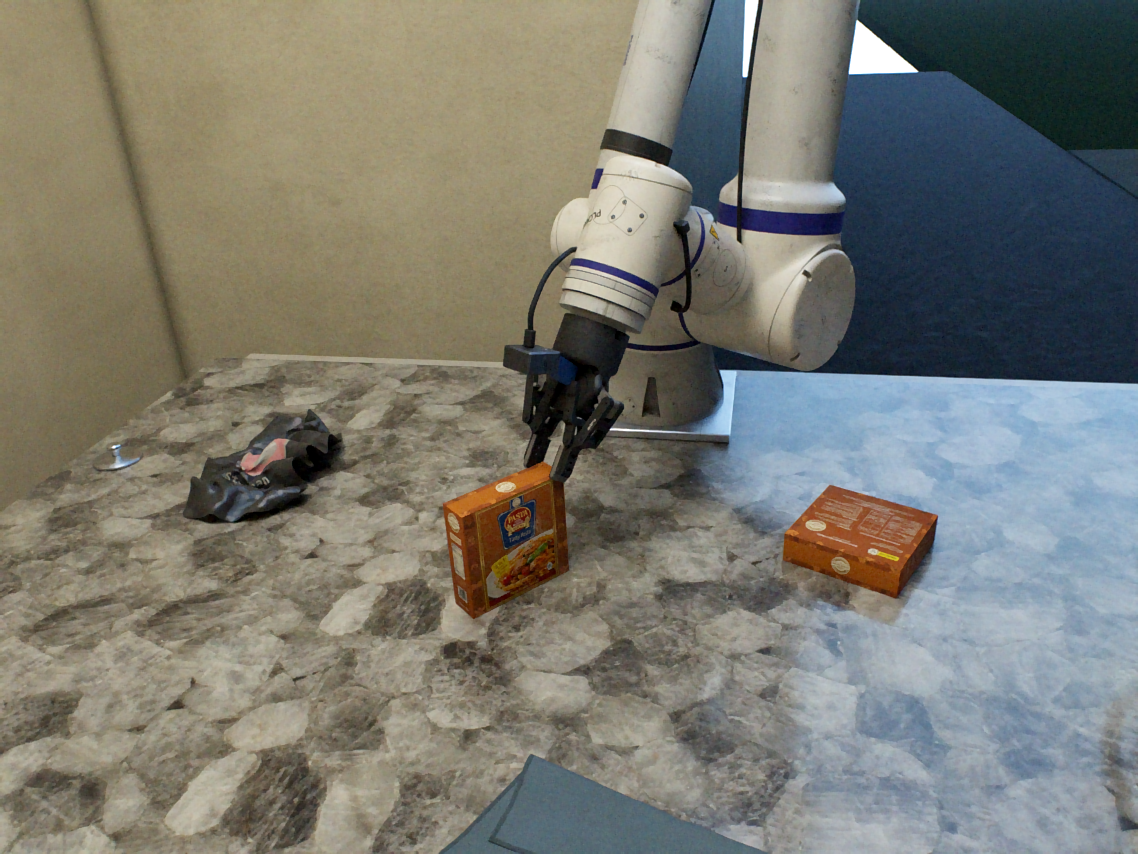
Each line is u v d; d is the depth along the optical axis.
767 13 1.049
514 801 0.747
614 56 1.716
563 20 1.706
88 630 0.981
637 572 1.028
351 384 1.548
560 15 1.703
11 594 1.047
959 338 3.531
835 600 0.967
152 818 0.754
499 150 1.840
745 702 0.840
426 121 1.844
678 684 0.865
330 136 1.900
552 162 1.829
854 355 3.430
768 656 0.894
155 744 0.828
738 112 5.358
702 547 1.066
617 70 1.726
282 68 1.856
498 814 0.739
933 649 0.892
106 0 1.867
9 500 1.741
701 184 2.866
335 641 0.945
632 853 0.699
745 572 1.019
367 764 0.795
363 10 1.772
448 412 1.430
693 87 2.427
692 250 0.987
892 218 5.180
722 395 1.370
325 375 1.588
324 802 0.760
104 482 1.277
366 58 1.812
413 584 1.028
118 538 1.144
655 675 0.878
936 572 1.002
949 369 3.274
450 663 0.907
